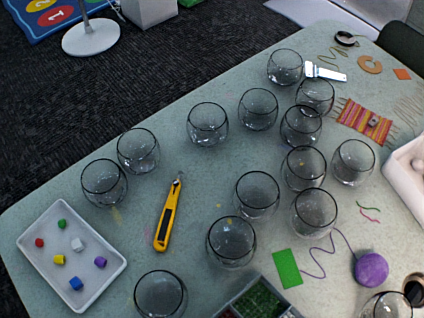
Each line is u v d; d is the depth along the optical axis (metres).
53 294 0.620
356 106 0.856
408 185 0.669
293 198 0.723
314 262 0.645
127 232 0.692
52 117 1.770
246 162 0.775
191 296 0.619
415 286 1.222
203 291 0.624
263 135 0.815
